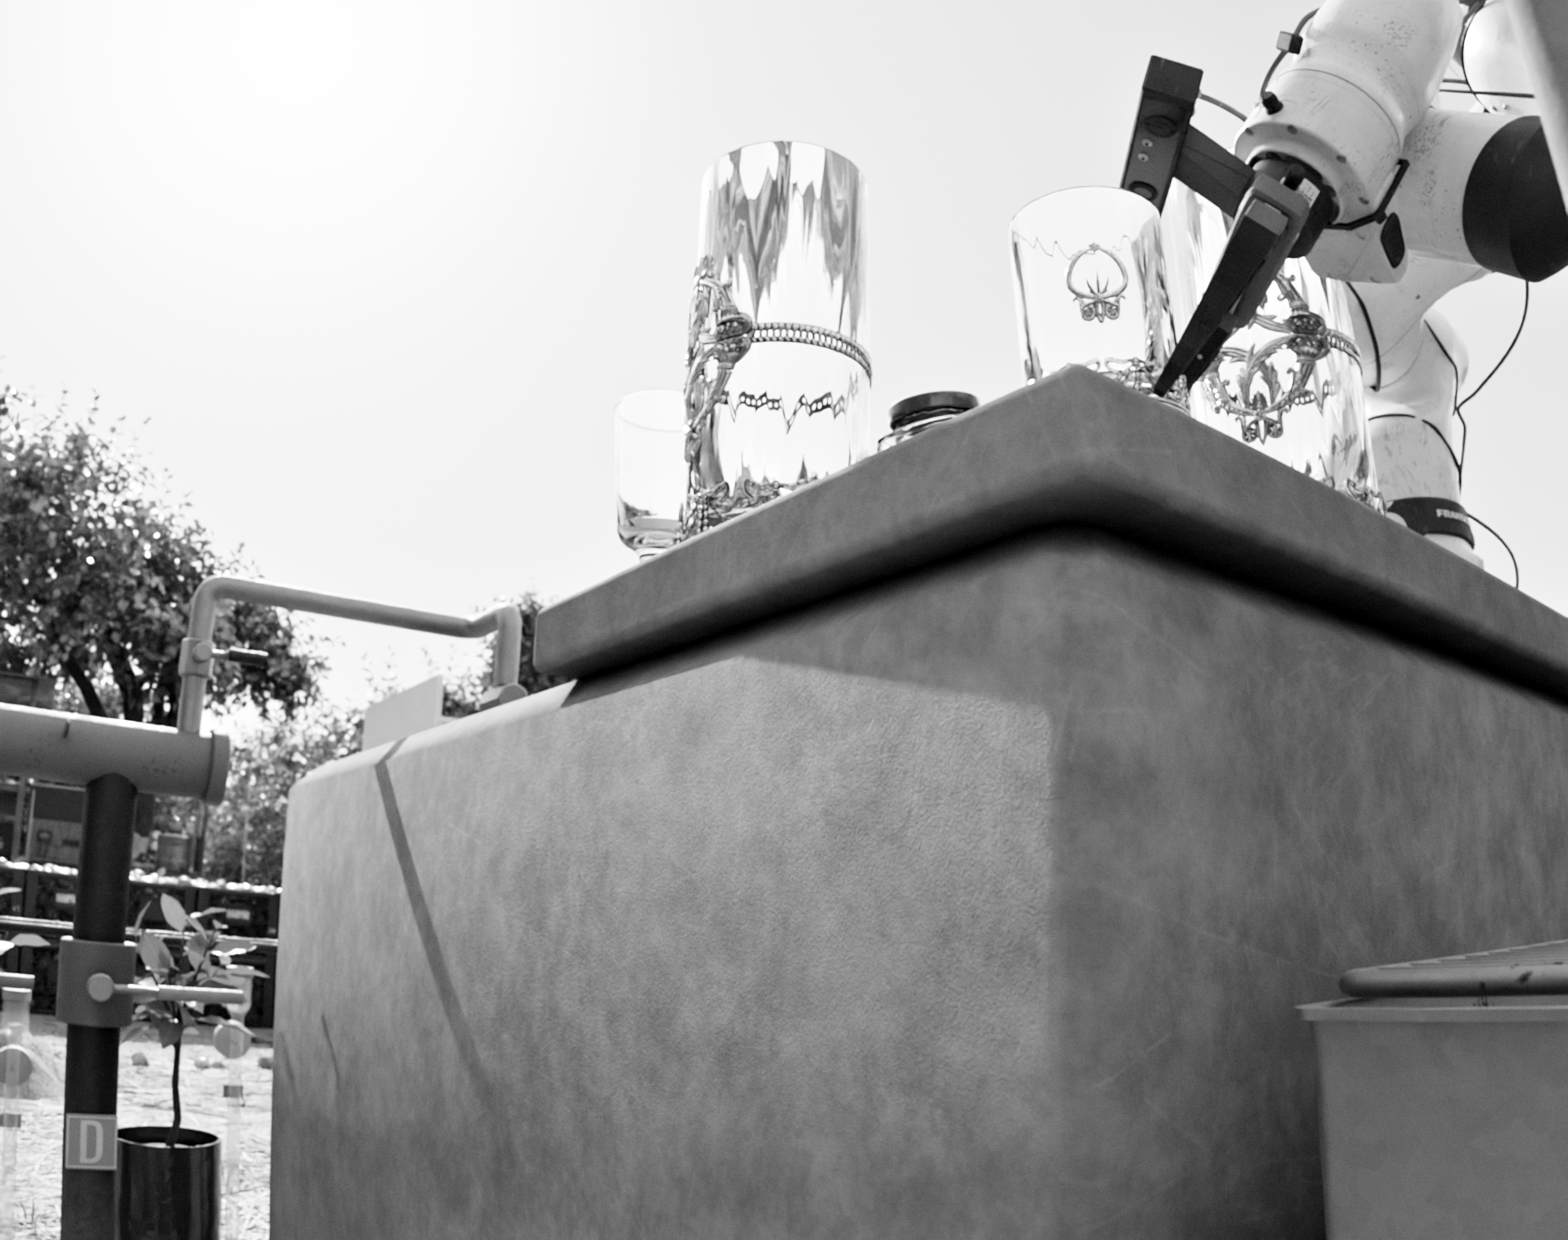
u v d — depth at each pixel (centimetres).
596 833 73.6
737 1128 56.5
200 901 467.0
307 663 1289.3
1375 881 54.7
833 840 54.2
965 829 47.3
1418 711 60.6
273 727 2307.6
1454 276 98.1
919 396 73.1
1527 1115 31.1
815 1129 51.7
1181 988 43.9
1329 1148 36.7
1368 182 57.4
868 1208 47.9
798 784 57.1
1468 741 64.5
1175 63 56.5
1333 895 51.9
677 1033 62.4
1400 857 56.7
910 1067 47.5
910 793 50.4
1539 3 20.6
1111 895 42.4
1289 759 51.3
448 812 96.0
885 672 53.1
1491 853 64.5
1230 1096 44.9
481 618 143.4
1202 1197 42.9
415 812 103.1
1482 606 67.1
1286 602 57.2
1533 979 33.0
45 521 1047.7
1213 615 49.4
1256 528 51.3
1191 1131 43.0
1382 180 58.4
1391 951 54.8
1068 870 42.8
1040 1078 41.7
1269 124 58.4
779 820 57.9
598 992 70.3
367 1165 102.8
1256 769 49.5
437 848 97.1
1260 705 50.5
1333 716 54.4
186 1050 376.7
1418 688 61.1
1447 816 61.1
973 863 46.6
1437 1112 33.6
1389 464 100.8
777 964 56.1
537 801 81.6
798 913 55.4
